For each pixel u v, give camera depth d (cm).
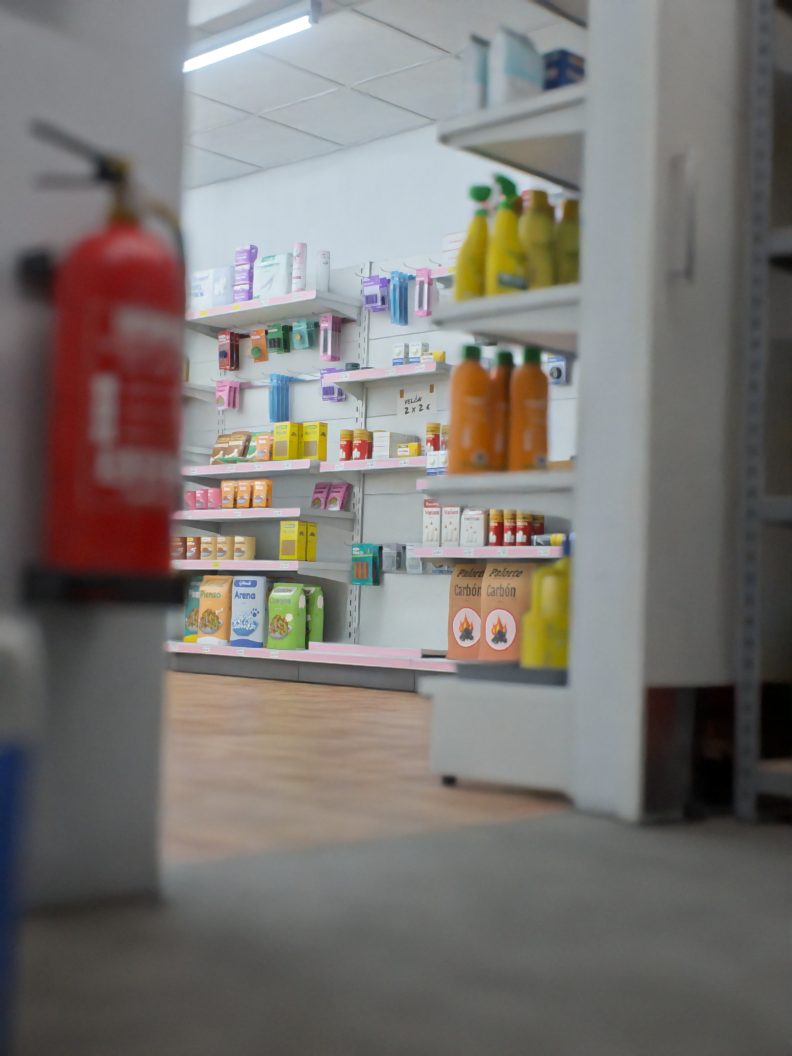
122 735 179.1
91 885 175.7
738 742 262.3
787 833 249.9
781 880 205.4
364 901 180.9
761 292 264.2
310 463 663.8
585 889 193.5
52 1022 126.3
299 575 708.6
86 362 161.3
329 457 698.8
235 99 662.9
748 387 264.9
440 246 679.5
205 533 759.0
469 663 301.3
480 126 304.3
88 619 175.7
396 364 647.2
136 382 161.6
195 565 707.0
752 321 265.1
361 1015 131.2
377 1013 132.0
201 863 203.2
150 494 162.3
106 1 178.4
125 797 179.4
